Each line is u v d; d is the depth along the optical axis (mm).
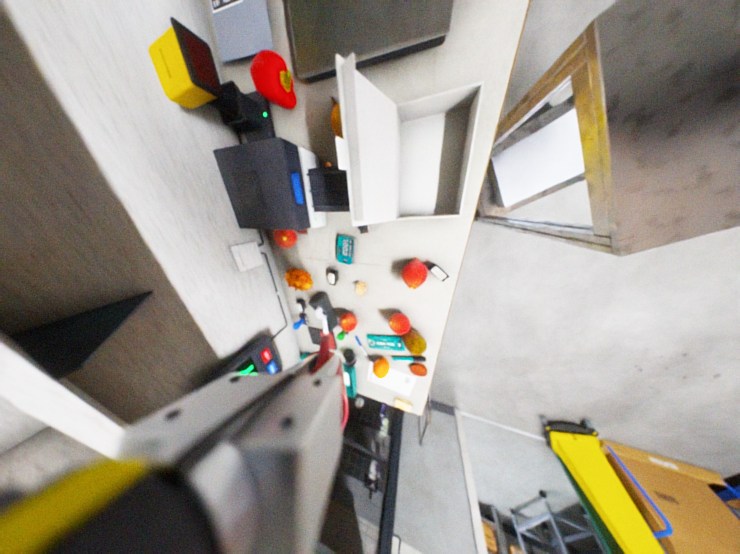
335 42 282
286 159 318
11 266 212
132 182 297
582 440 1400
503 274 1180
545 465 1891
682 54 204
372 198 283
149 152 311
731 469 1252
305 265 584
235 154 339
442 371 1773
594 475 1249
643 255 913
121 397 312
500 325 1348
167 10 310
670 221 265
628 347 1125
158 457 60
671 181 248
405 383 684
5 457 214
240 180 362
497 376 1572
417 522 1241
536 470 1979
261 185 351
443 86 294
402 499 1342
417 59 290
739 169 225
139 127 297
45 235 231
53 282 240
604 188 284
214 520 53
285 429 77
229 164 354
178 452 61
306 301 666
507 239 1083
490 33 254
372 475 1012
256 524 63
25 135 211
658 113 227
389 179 309
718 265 841
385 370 603
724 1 184
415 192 375
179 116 343
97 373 284
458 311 1414
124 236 296
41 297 233
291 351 779
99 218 270
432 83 297
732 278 845
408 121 326
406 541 1169
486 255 1162
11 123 203
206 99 291
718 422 1144
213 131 401
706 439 1217
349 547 1132
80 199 252
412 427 1791
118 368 305
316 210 411
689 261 868
